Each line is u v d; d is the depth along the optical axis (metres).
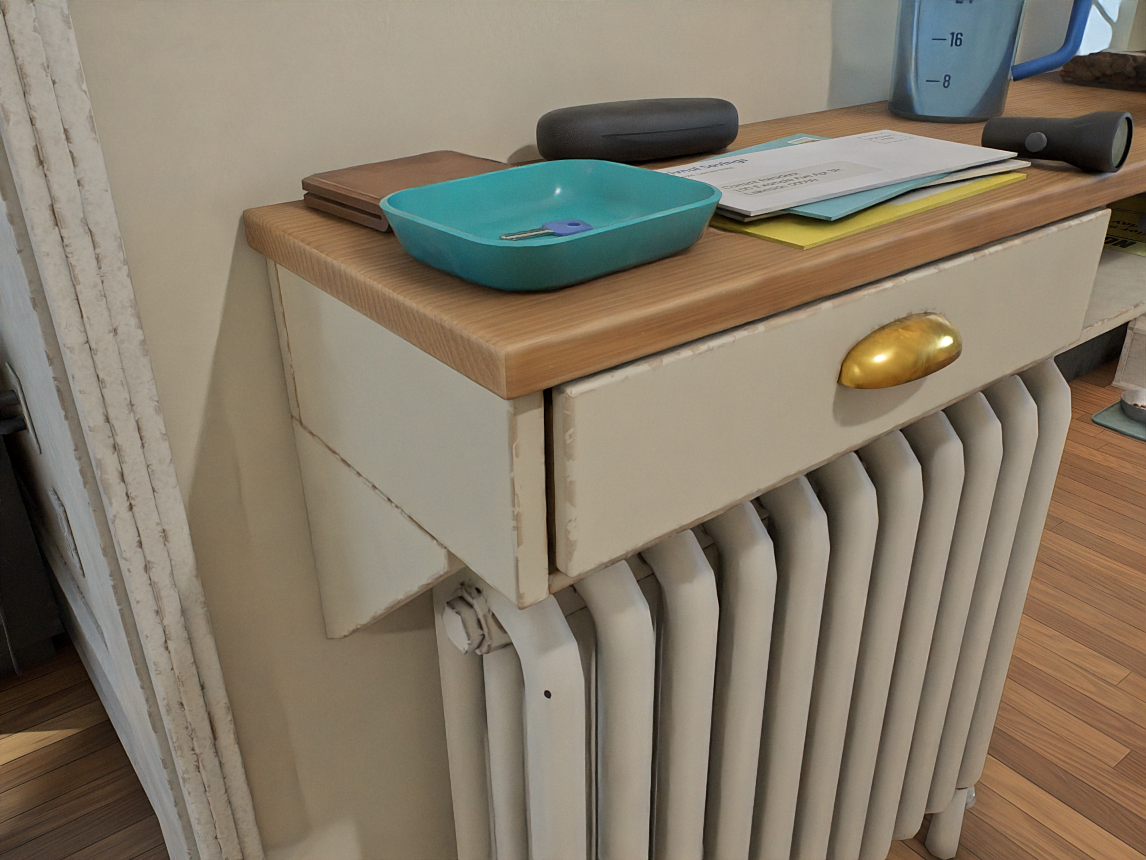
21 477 1.746
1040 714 1.487
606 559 0.464
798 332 0.493
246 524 0.656
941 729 1.048
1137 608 1.714
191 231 0.564
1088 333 0.743
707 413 0.471
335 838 0.816
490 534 0.458
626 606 0.652
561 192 0.556
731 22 0.760
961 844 1.279
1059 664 1.587
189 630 0.635
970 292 0.584
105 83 0.510
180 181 0.550
